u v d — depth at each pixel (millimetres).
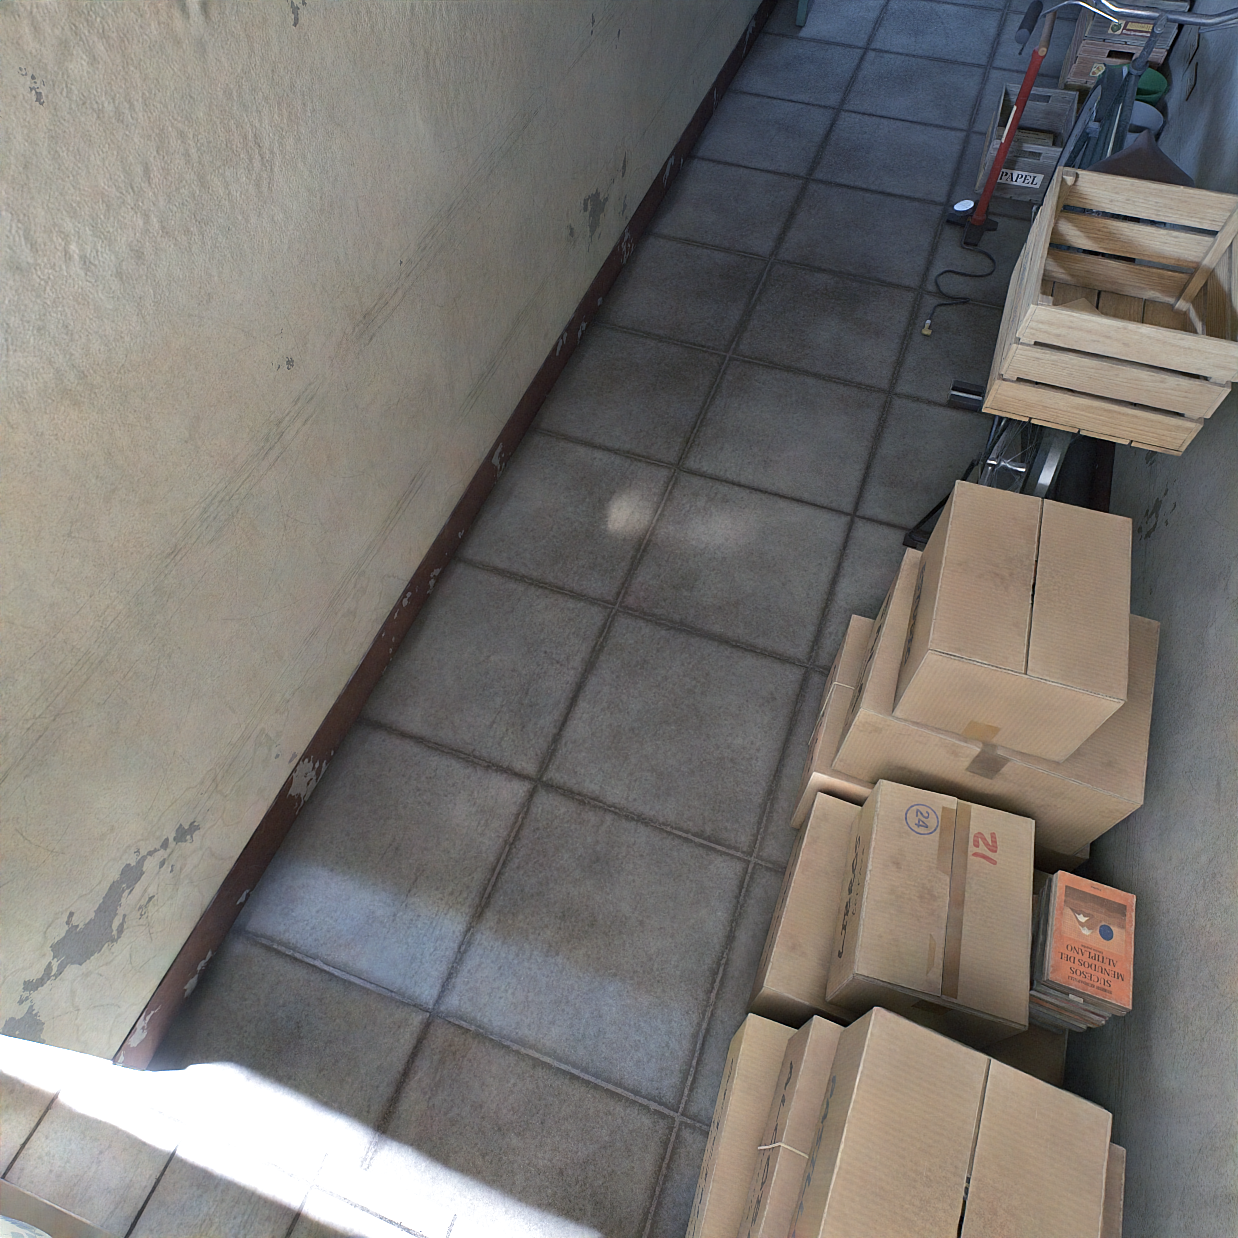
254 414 1544
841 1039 1268
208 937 1895
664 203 3465
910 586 1718
